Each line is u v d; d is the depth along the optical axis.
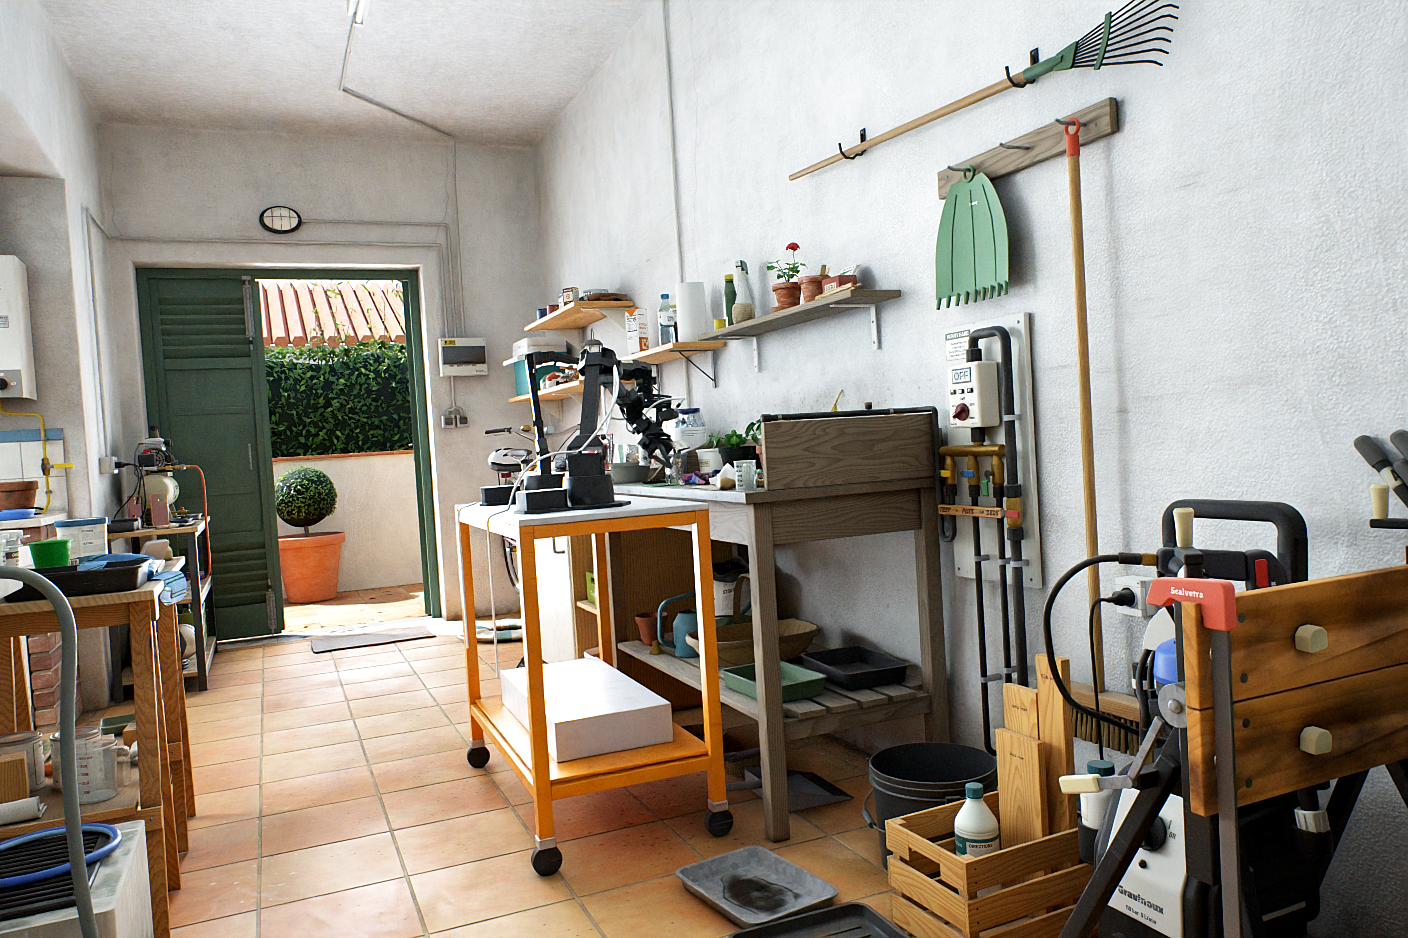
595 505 2.512
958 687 2.658
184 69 4.662
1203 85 1.858
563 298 4.881
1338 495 1.675
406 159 5.889
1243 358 1.823
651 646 3.431
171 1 3.967
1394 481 1.563
